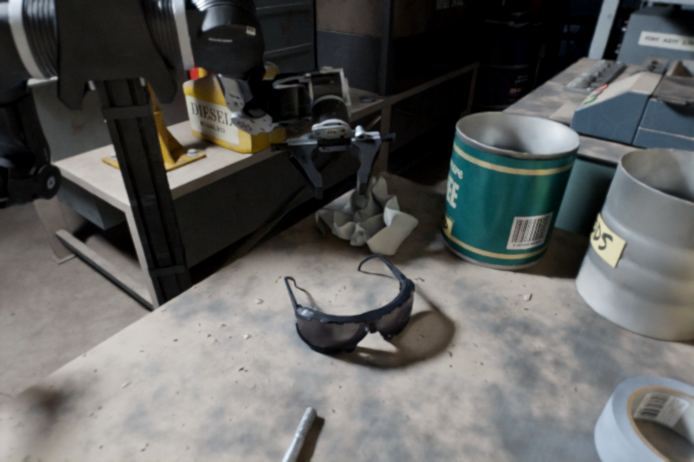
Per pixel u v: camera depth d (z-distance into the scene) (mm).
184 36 583
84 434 400
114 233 2310
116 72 577
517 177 536
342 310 542
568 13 3463
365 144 619
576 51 6285
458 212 610
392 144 2463
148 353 481
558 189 557
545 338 506
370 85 2336
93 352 481
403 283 510
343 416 420
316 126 619
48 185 706
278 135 1707
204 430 405
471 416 421
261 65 729
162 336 502
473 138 659
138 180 686
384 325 478
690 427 395
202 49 604
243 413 421
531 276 601
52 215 2006
